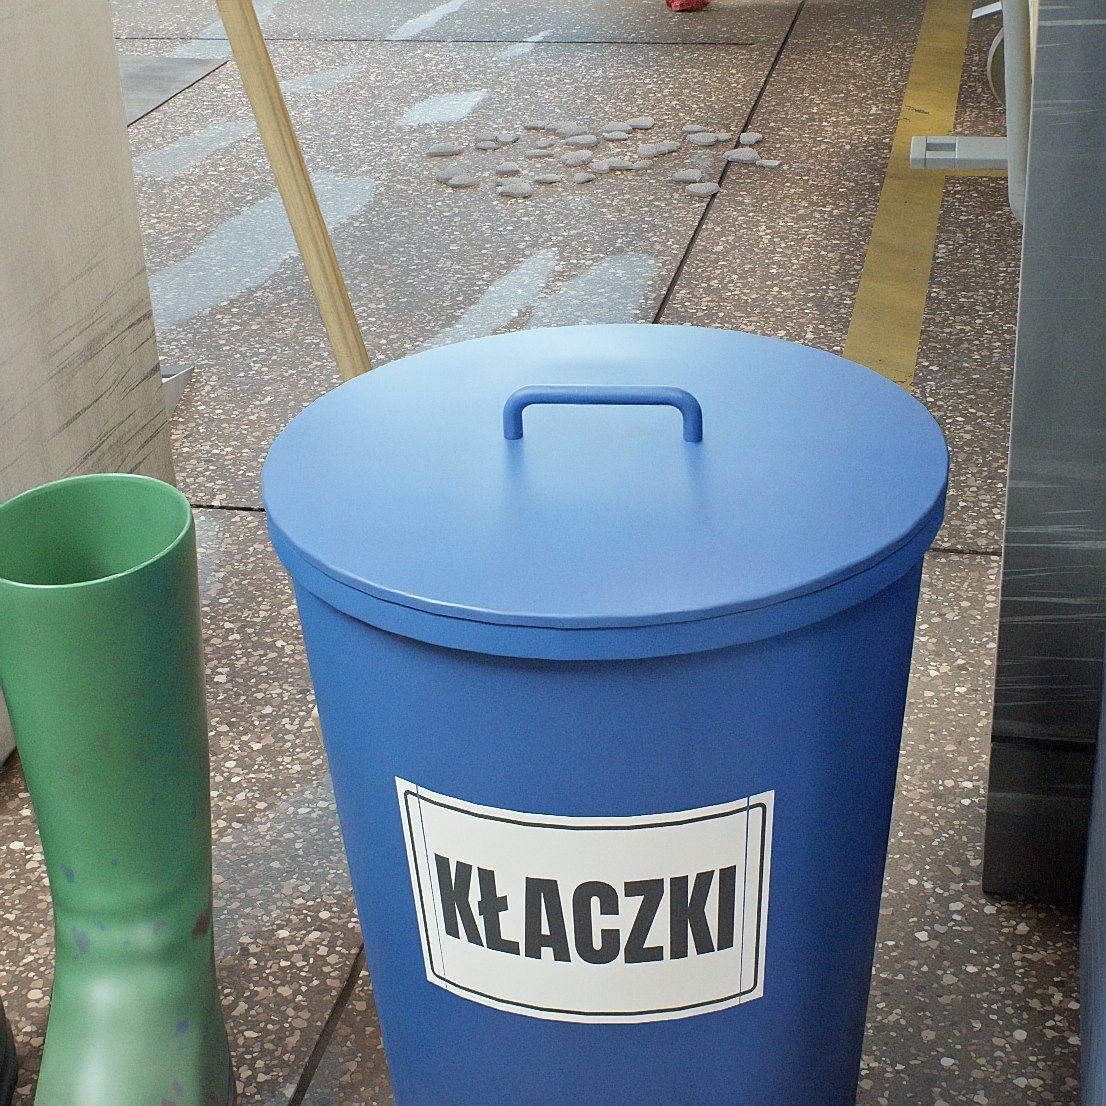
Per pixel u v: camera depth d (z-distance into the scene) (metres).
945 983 1.331
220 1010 1.219
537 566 0.923
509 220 2.723
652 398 1.016
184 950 1.167
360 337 1.531
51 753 1.109
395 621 0.924
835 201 2.733
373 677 0.966
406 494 0.991
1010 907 1.397
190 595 1.119
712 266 2.533
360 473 1.016
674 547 0.932
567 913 0.985
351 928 1.409
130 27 3.797
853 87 3.222
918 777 1.539
